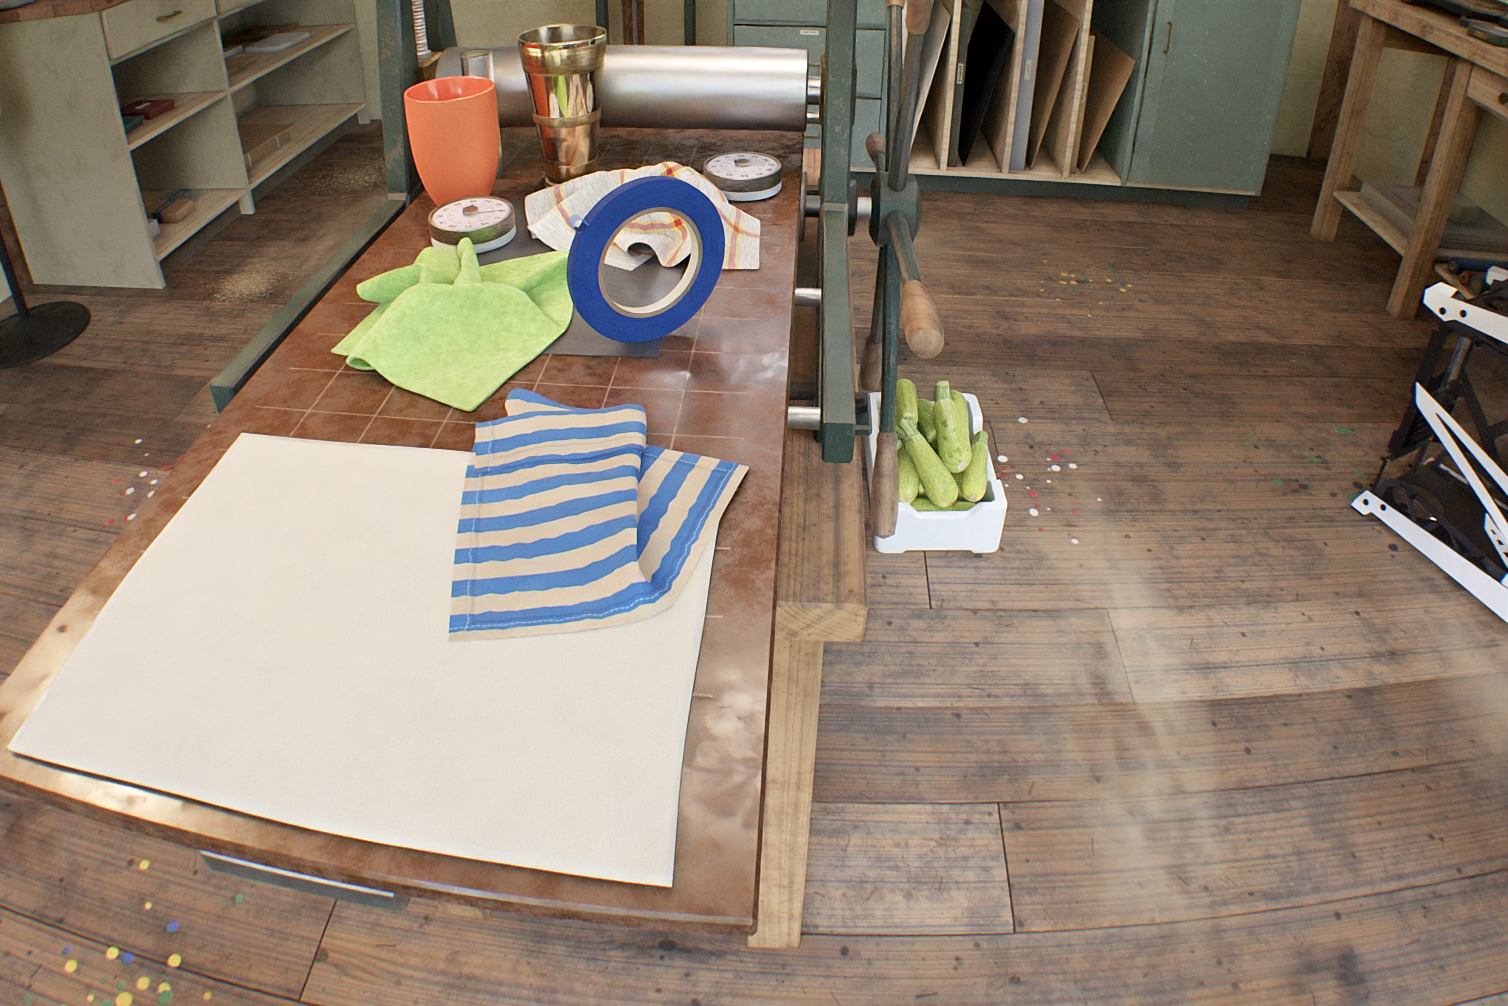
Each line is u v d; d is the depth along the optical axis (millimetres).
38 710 352
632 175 832
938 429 1756
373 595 446
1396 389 2199
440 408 601
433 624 433
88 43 2139
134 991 867
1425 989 905
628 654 425
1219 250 2927
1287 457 1950
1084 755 1299
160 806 326
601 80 896
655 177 632
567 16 3714
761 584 475
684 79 947
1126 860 1136
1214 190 3168
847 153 923
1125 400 2151
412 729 377
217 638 409
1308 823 1159
